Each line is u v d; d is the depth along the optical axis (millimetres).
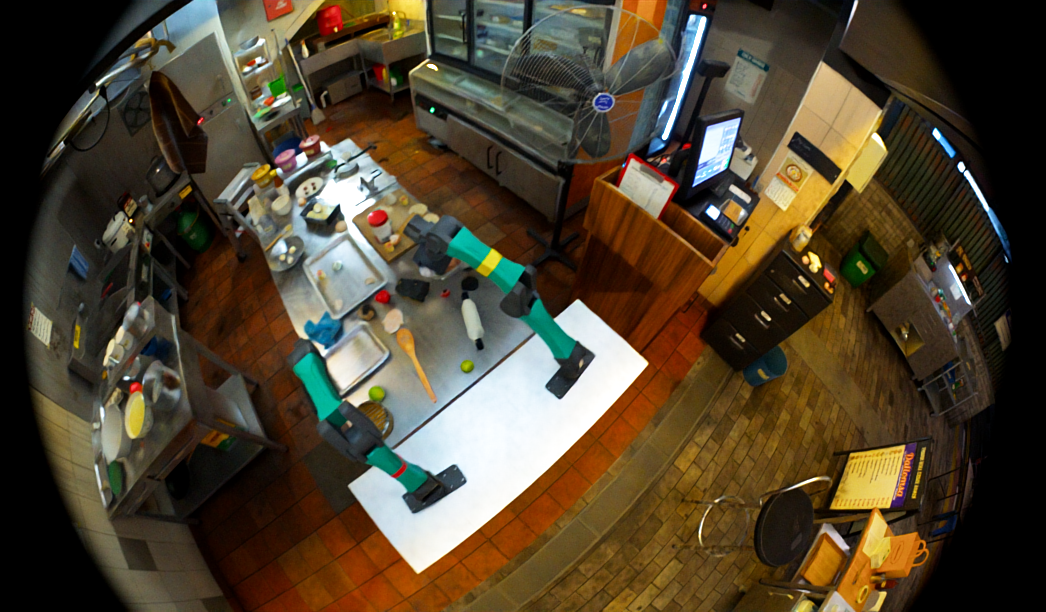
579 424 1012
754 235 1611
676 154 1200
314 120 3411
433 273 1029
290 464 1602
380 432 652
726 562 1378
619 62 1000
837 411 1842
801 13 1296
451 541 814
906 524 1086
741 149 1269
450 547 804
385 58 3043
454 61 2408
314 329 1120
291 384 1860
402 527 823
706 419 1866
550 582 1388
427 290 1257
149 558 575
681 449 1776
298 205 1519
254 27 1994
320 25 2776
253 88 2256
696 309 2269
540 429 1001
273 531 1362
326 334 1146
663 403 1920
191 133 789
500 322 1224
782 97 2095
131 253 1341
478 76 2295
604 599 1327
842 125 826
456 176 2862
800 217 1299
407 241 1367
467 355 1155
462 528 837
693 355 2086
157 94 545
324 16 2665
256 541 1298
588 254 1756
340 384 1072
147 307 904
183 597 604
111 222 1191
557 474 1705
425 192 2745
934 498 1063
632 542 1502
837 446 1692
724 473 1683
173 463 861
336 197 1543
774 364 1890
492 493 897
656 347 2109
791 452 1713
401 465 702
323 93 3562
